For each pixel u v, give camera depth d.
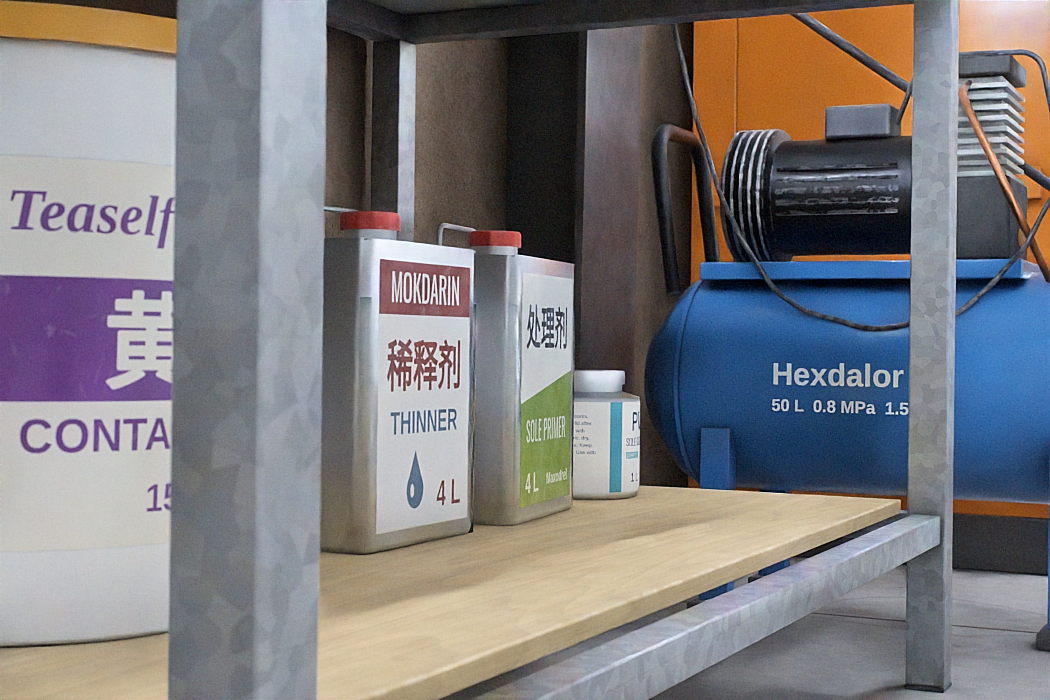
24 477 0.806
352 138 1.960
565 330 1.499
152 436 0.839
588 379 1.629
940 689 1.652
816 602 1.227
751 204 2.128
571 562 1.154
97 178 0.813
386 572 1.092
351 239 1.179
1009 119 2.020
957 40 1.682
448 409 1.281
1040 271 2.105
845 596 2.288
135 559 0.837
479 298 1.383
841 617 2.110
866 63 2.332
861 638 1.959
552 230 2.308
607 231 2.262
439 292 1.266
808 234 2.130
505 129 2.338
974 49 2.581
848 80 2.671
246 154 0.560
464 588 1.026
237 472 0.561
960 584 2.419
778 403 2.054
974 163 2.023
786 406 2.049
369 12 1.878
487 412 1.380
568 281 1.506
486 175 2.285
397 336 1.210
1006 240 2.001
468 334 1.309
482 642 0.841
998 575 2.521
